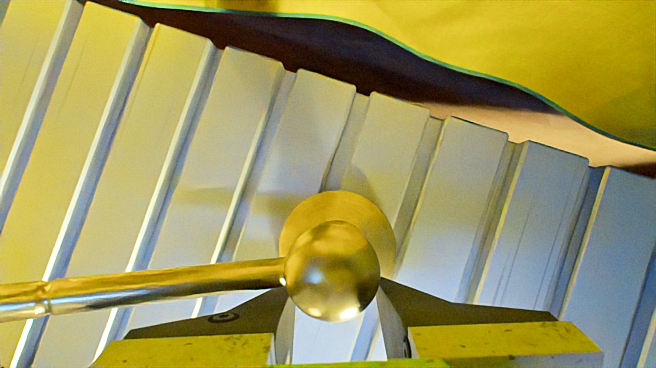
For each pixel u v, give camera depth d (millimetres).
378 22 189
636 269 188
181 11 563
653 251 199
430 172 196
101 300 104
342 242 117
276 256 197
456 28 160
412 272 193
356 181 197
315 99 201
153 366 80
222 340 88
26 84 209
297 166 199
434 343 83
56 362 200
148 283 108
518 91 457
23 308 98
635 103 157
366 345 204
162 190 207
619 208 190
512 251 191
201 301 200
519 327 88
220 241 200
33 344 211
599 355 79
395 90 593
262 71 203
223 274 116
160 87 205
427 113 197
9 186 212
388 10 174
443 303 109
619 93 157
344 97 200
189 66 205
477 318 96
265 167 200
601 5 122
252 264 121
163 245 201
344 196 190
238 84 203
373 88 617
